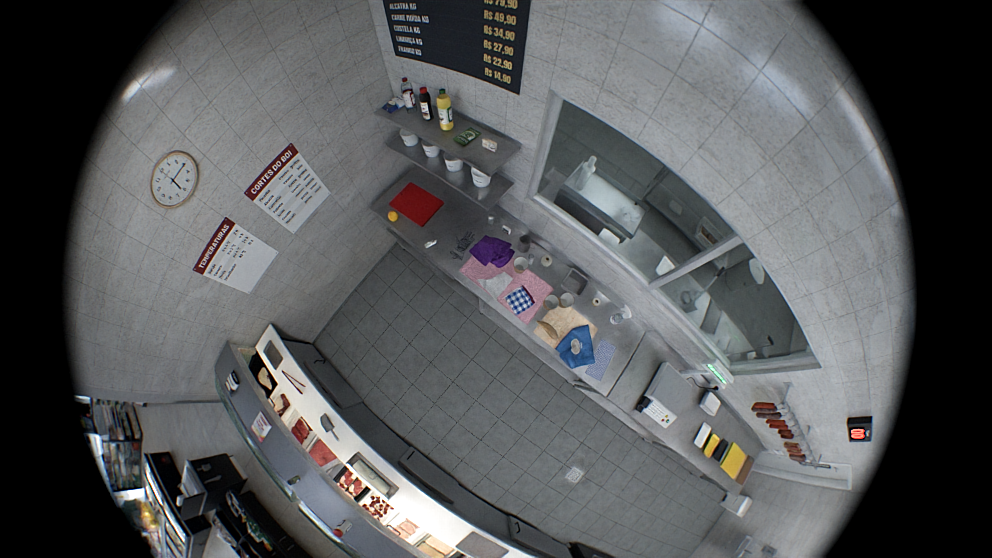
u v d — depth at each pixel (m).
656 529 1.969
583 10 0.452
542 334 1.773
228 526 1.218
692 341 1.428
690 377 1.677
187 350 1.002
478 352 2.613
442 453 2.326
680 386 1.563
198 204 0.751
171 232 0.644
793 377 0.752
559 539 2.024
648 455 2.293
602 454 2.322
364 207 2.090
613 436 2.375
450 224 1.983
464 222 1.989
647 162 3.384
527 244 1.945
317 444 1.641
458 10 0.650
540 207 1.639
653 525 1.995
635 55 0.496
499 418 2.441
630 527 2.018
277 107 0.859
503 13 0.592
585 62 0.632
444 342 2.633
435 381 2.526
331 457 1.619
